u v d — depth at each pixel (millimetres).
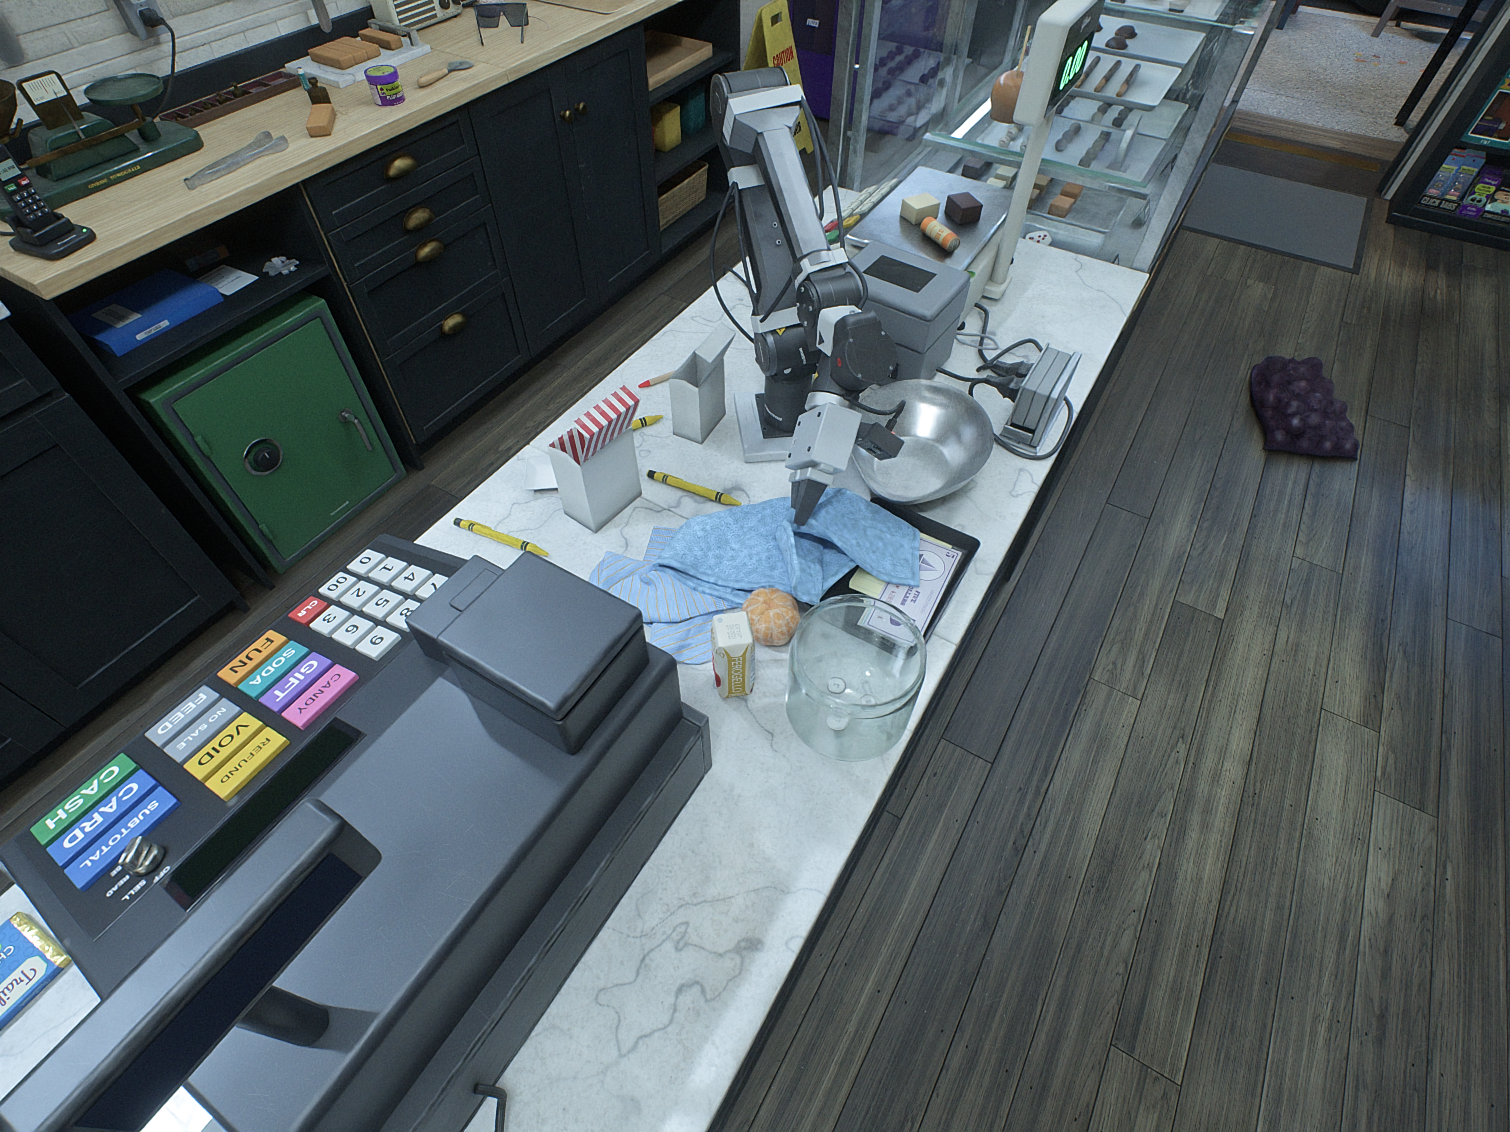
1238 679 1916
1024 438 1079
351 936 488
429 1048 521
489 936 529
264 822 538
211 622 1988
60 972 661
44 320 1450
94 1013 330
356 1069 448
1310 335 2838
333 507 2156
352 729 586
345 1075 444
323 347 1927
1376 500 2309
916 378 1118
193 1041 353
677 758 672
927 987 1482
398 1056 485
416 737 574
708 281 3035
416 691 601
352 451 2133
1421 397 2616
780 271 966
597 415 852
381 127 1751
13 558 1499
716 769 782
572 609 560
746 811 755
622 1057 626
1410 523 2251
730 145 897
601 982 660
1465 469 2396
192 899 505
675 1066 623
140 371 1572
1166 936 1542
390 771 557
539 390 2604
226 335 1778
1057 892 1594
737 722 816
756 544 929
